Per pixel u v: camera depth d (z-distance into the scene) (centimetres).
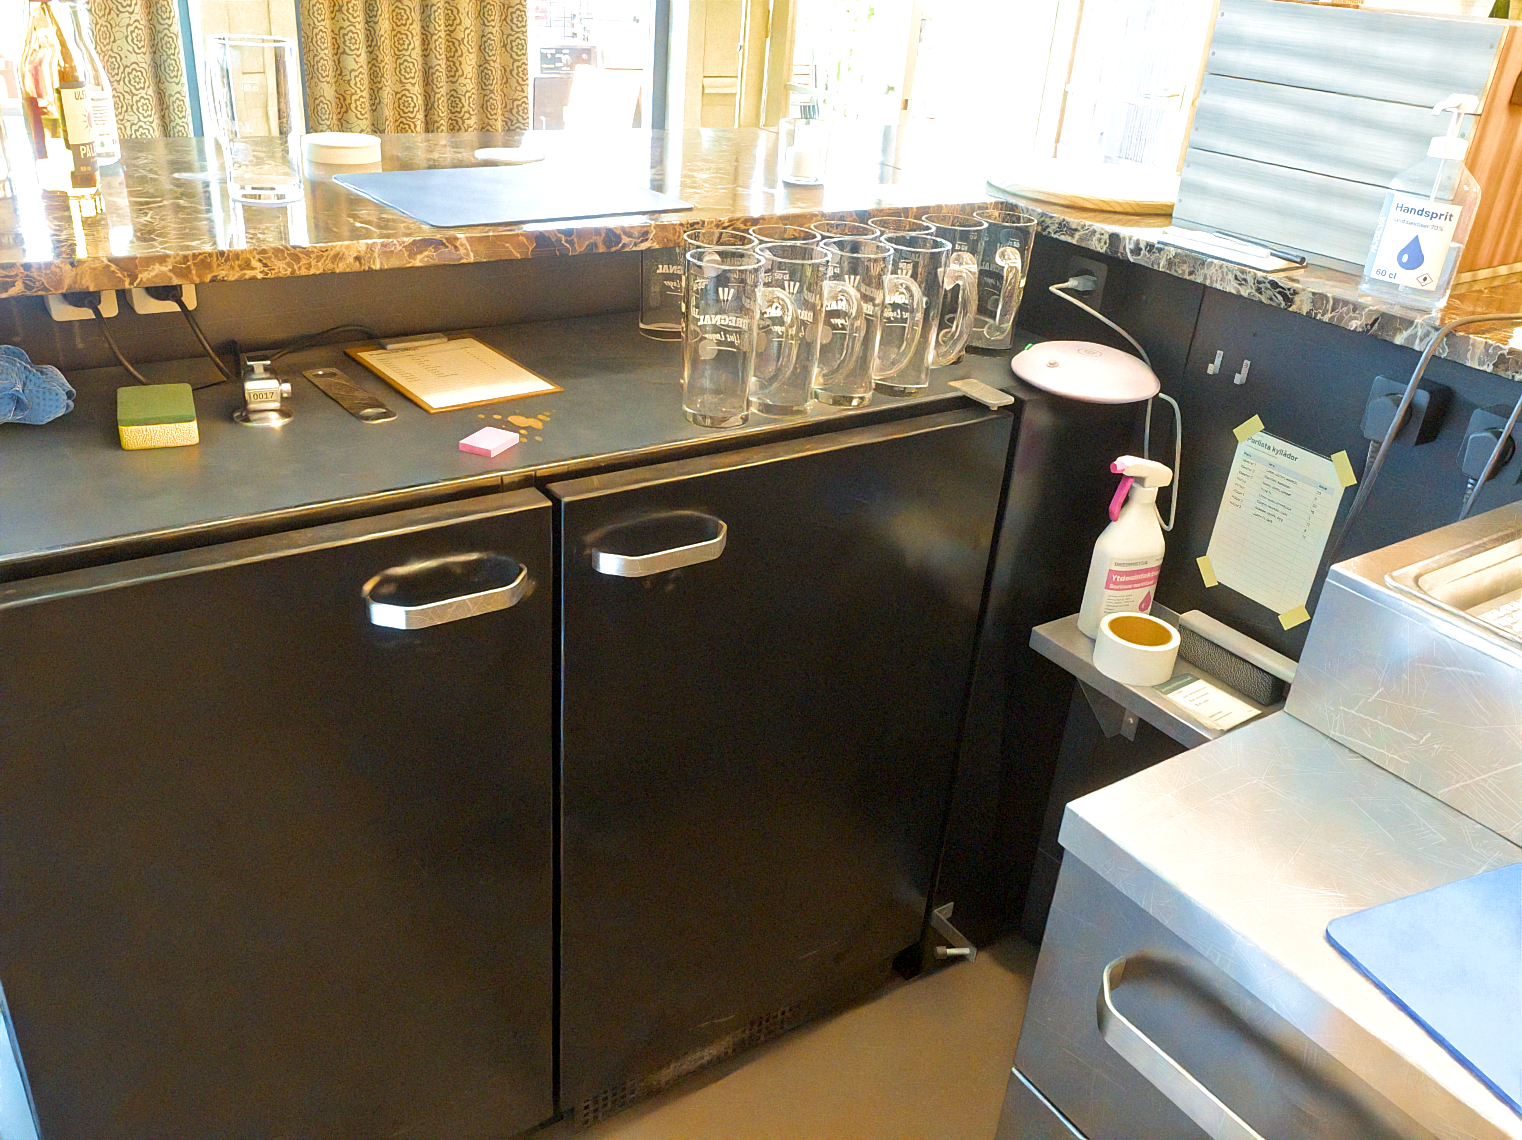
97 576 100.4
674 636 136.2
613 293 173.5
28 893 106.3
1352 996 76.2
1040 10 507.6
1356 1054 75.0
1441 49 129.6
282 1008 127.1
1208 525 162.3
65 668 100.0
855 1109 176.7
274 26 338.3
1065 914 94.9
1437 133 131.8
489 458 124.3
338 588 110.7
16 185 130.4
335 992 130.2
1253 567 157.9
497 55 380.4
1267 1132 83.0
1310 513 149.8
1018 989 199.4
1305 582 152.2
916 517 150.5
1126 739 181.7
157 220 121.8
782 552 140.2
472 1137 152.3
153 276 111.8
